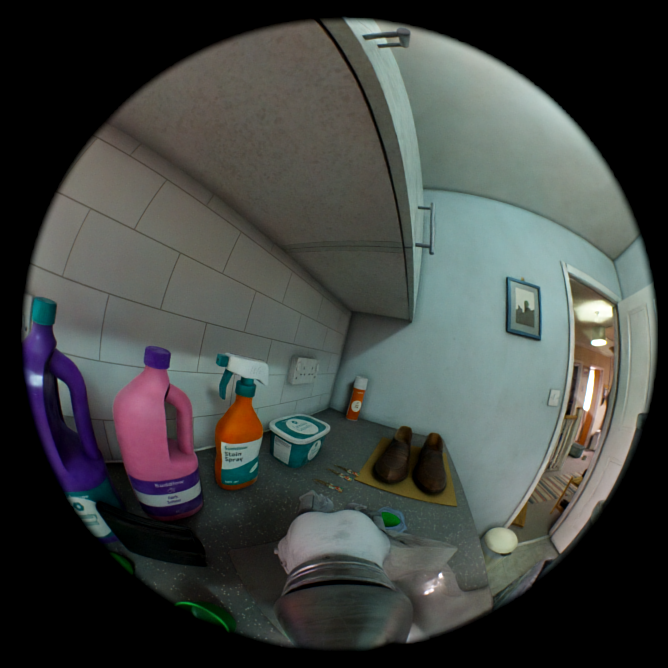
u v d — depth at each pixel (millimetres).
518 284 645
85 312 74
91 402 77
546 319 561
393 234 285
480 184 690
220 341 330
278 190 223
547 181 305
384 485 342
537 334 576
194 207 202
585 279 391
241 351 387
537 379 547
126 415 82
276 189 221
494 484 511
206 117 64
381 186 187
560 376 473
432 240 338
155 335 200
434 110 339
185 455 147
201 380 296
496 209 733
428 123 440
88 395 74
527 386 569
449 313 796
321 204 249
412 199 241
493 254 732
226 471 213
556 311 530
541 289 587
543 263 582
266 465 334
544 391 513
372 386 876
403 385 823
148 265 165
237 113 75
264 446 411
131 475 66
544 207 488
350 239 336
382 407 839
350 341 960
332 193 220
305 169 178
